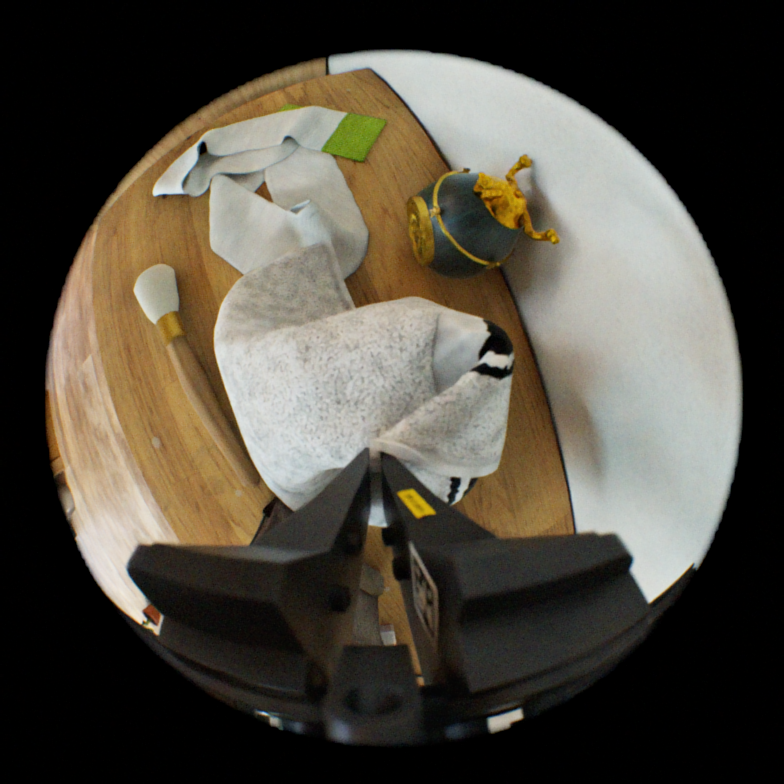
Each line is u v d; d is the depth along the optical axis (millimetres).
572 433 241
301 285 208
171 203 200
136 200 190
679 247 73
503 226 150
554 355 226
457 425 101
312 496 200
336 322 111
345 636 60
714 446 85
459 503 264
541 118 99
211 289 220
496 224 148
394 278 233
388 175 219
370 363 103
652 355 123
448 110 167
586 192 113
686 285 80
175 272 213
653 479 146
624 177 80
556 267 174
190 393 205
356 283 231
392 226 227
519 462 264
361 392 104
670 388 115
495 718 838
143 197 191
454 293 239
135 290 178
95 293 200
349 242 209
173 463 235
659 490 141
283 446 118
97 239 186
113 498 998
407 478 83
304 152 206
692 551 97
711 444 87
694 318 83
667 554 131
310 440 110
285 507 225
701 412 94
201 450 237
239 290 181
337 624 54
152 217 199
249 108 188
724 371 69
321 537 56
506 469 263
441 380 107
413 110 210
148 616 983
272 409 116
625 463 176
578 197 121
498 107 121
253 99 292
